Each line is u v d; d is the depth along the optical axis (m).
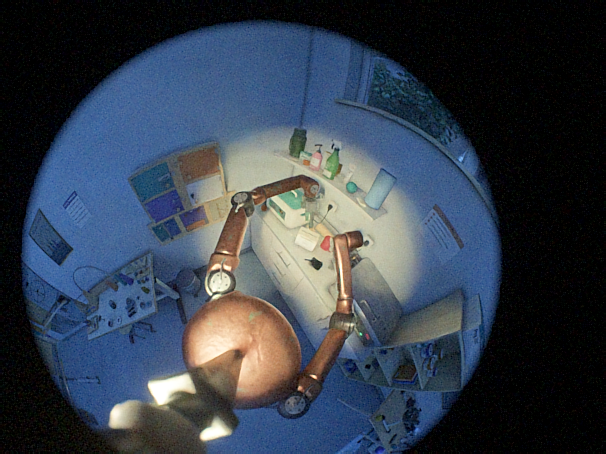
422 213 0.356
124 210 0.646
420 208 0.357
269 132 0.767
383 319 0.538
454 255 0.196
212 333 0.307
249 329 0.326
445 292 0.267
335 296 0.758
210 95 0.362
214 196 0.917
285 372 0.268
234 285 0.442
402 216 0.494
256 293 1.690
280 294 1.693
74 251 0.407
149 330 1.191
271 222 1.118
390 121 0.222
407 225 0.481
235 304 0.363
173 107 0.326
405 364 0.486
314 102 0.509
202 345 0.285
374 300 0.604
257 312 0.355
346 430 0.549
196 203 0.853
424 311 0.402
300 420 0.796
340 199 0.900
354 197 0.599
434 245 0.328
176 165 0.575
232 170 0.942
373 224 0.724
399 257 0.601
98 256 0.671
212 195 0.901
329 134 0.638
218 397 0.052
